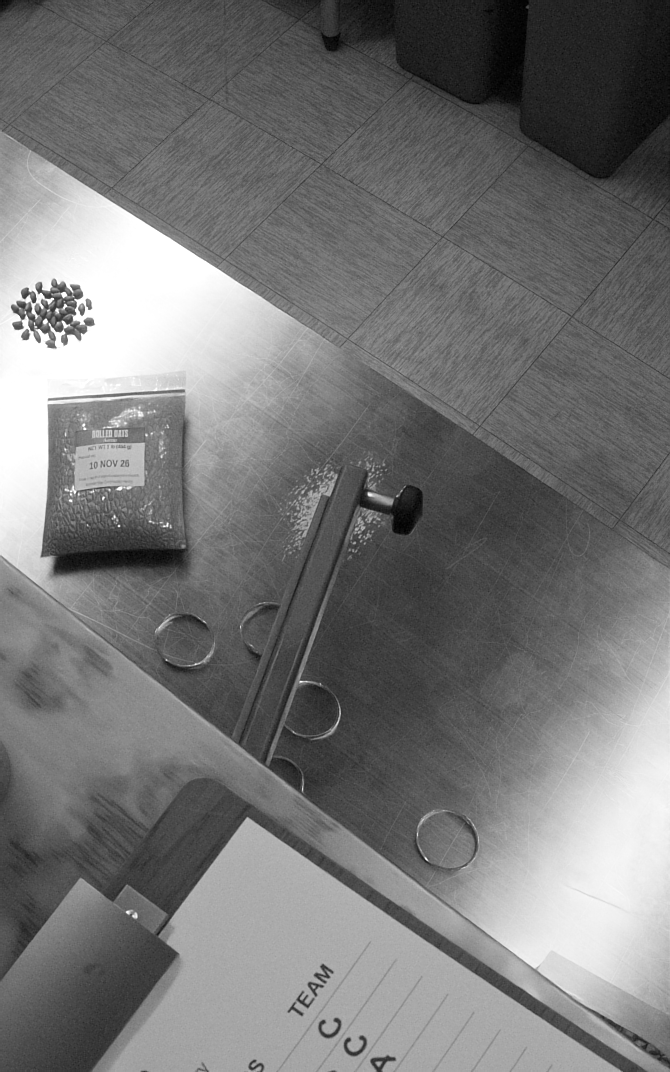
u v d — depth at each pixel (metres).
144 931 0.525
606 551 1.338
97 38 2.837
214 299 1.472
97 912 0.523
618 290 2.529
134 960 0.523
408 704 1.278
